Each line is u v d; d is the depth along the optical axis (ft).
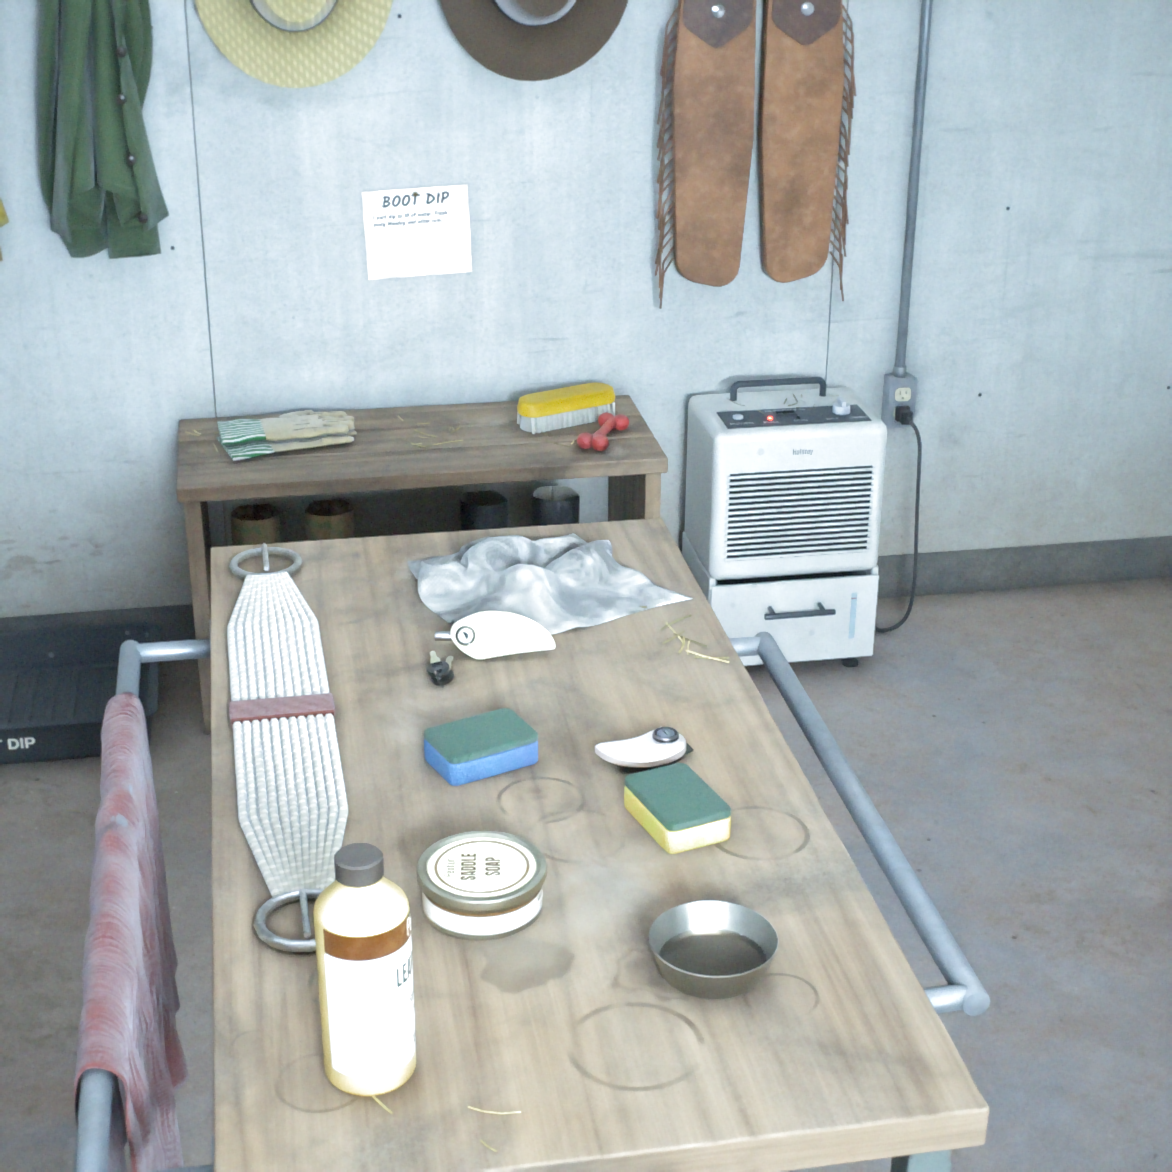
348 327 11.857
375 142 11.405
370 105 11.307
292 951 5.011
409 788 5.797
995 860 10.329
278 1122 4.417
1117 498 13.389
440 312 11.924
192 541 10.992
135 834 6.078
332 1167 4.281
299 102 11.224
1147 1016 9.086
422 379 12.088
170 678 12.197
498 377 12.175
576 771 5.898
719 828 5.503
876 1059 4.642
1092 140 12.228
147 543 12.213
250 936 5.090
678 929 5.067
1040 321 12.703
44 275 11.375
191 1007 9.106
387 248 11.683
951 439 12.953
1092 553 13.531
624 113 11.606
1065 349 12.824
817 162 11.656
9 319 11.447
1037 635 12.854
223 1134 4.377
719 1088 4.541
